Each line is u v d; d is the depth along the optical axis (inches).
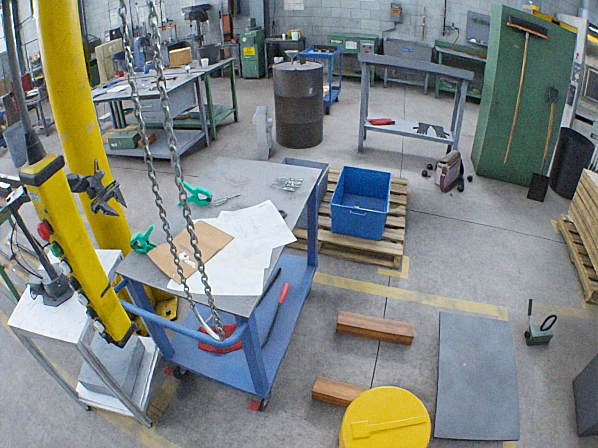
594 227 74.71
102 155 55.09
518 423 47.15
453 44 204.93
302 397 62.06
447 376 58.66
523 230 99.51
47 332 36.91
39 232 17.03
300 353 70.26
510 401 51.39
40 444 45.48
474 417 50.62
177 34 271.98
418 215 107.24
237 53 270.20
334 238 91.46
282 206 56.79
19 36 315.13
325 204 112.98
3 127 222.97
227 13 235.12
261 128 130.76
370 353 69.41
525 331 67.10
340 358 68.90
